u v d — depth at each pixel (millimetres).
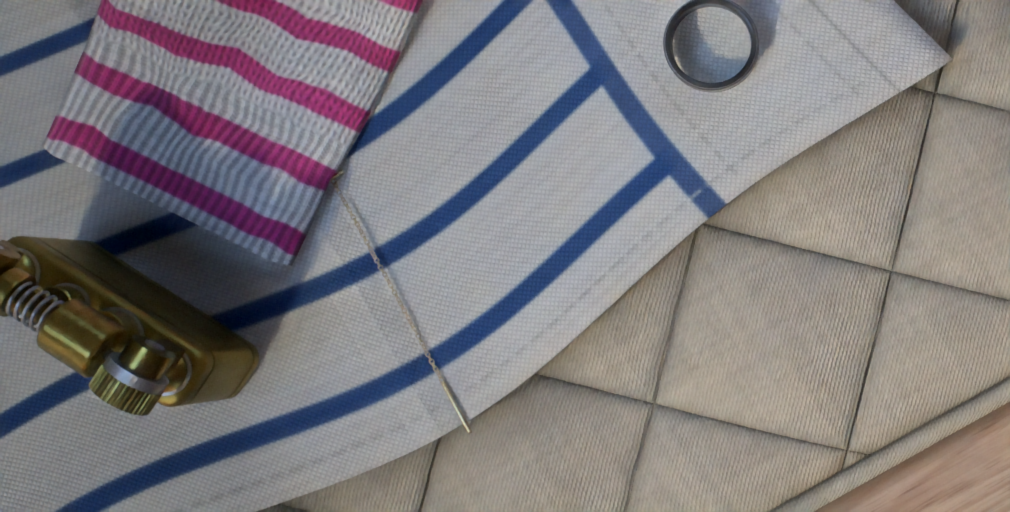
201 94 377
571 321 383
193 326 365
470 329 383
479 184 386
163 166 378
